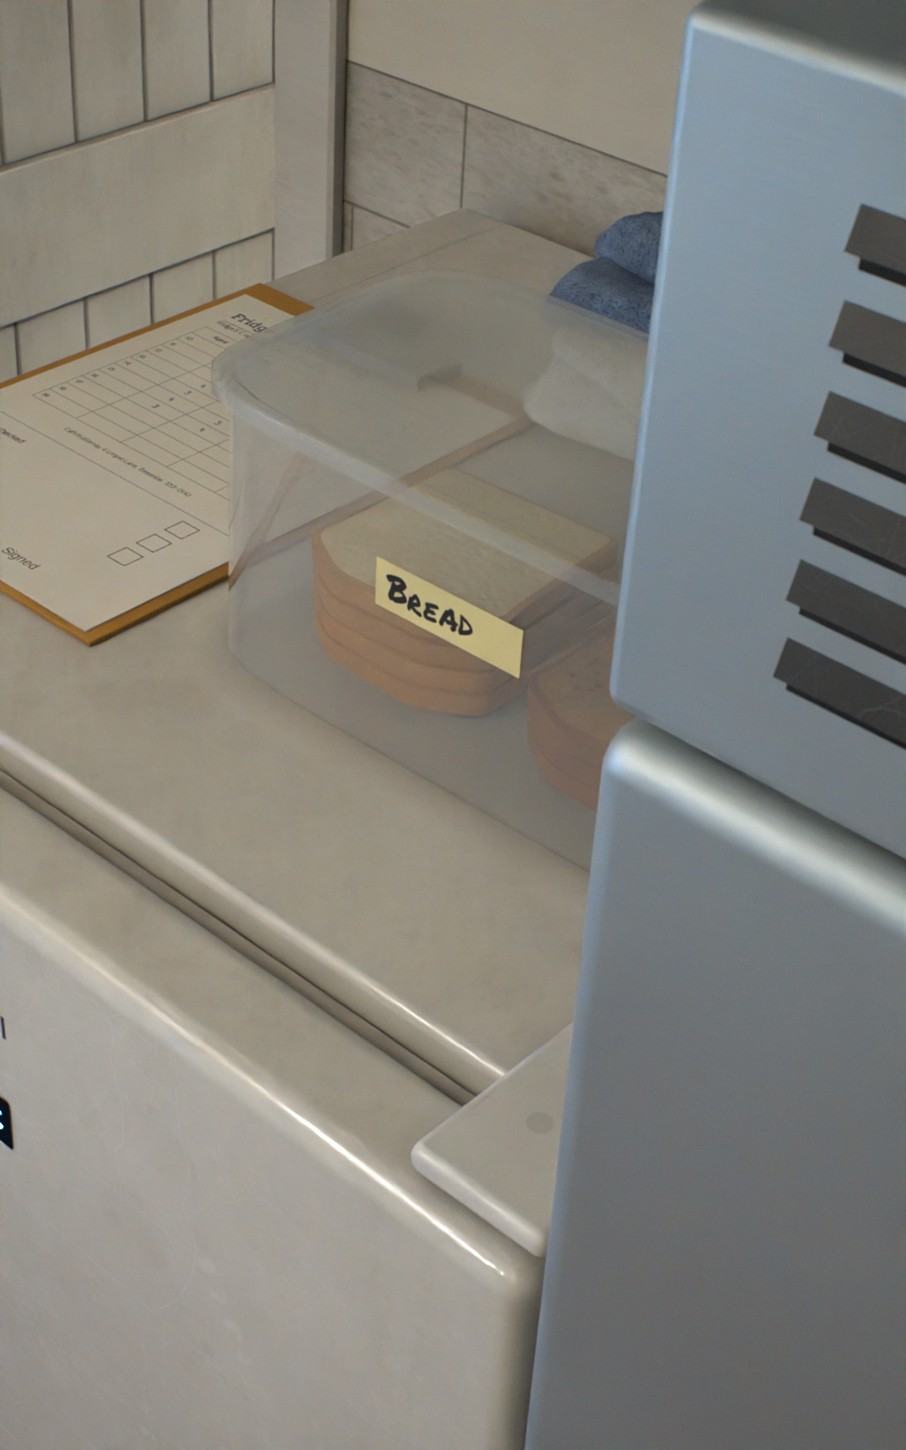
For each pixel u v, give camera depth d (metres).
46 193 2.413
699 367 0.457
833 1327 0.552
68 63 2.373
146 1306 0.880
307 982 0.811
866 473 0.438
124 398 1.143
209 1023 0.773
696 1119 0.555
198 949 0.805
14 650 0.953
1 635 0.962
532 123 1.369
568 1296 0.630
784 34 0.411
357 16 1.434
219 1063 0.762
